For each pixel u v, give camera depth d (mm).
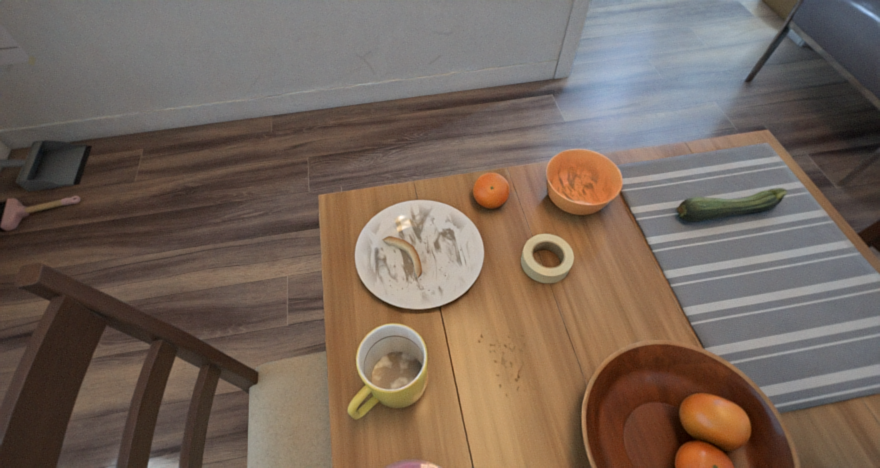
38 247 1614
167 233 1637
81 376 515
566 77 2083
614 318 624
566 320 623
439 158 1817
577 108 1965
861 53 1544
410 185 763
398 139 1881
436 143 1864
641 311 629
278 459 784
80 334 514
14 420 427
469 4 1716
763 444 497
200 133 1923
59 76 1674
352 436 546
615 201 736
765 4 2385
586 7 1798
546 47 1941
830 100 1963
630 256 678
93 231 1649
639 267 667
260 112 1952
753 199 696
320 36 1720
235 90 1853
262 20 1630
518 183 761
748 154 783
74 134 1882
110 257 1585
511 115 1949
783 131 1864
